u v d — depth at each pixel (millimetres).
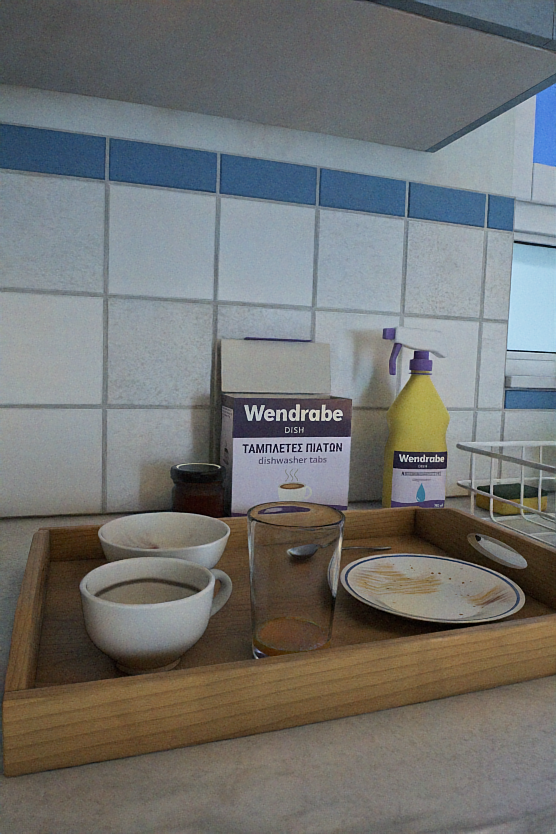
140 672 383
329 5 540
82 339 770
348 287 883
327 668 351
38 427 763
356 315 891
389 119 795
